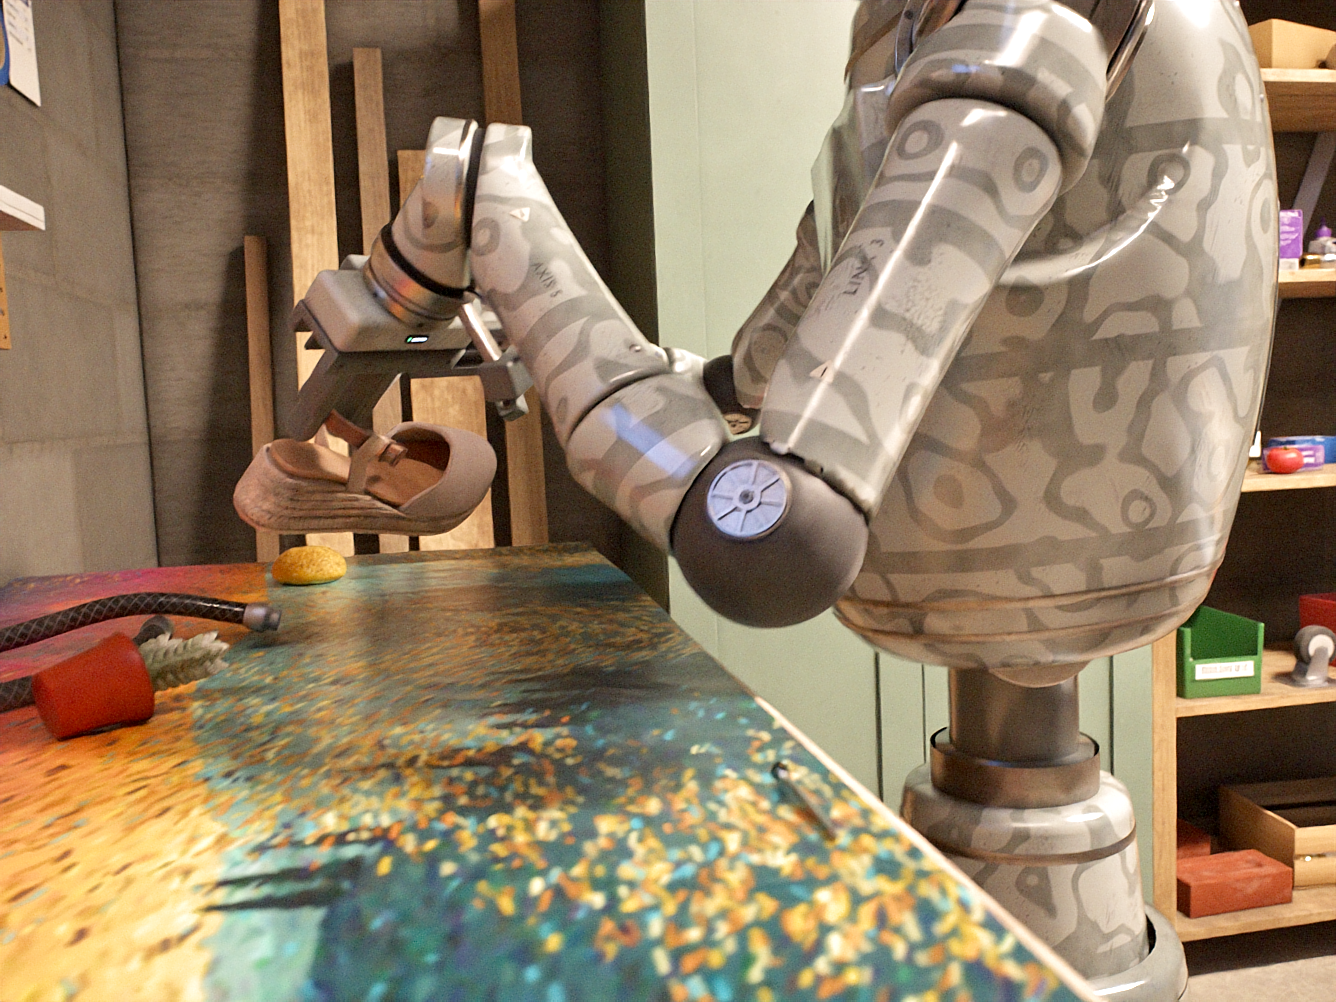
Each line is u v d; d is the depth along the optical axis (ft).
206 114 6.325
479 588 3.664
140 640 2.720
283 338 6.495
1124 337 2.216
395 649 2.785
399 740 2.010
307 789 1.770
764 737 1.942
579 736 1.992
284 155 6.421
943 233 1.780
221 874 1.454
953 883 1.331
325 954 1.222
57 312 4.960
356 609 3.375
